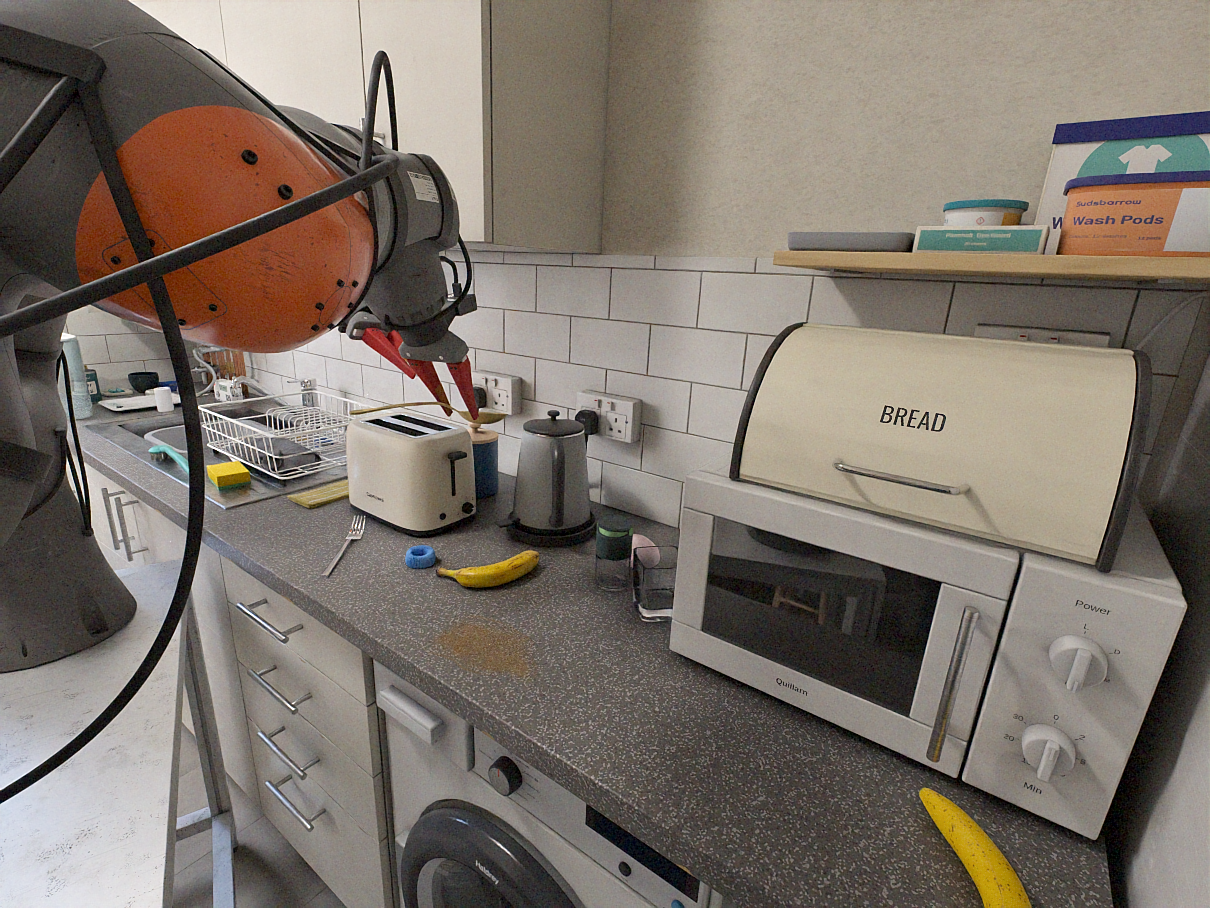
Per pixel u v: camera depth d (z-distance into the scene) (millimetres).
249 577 1114
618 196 1135
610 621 878
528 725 670
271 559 1013
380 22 968
